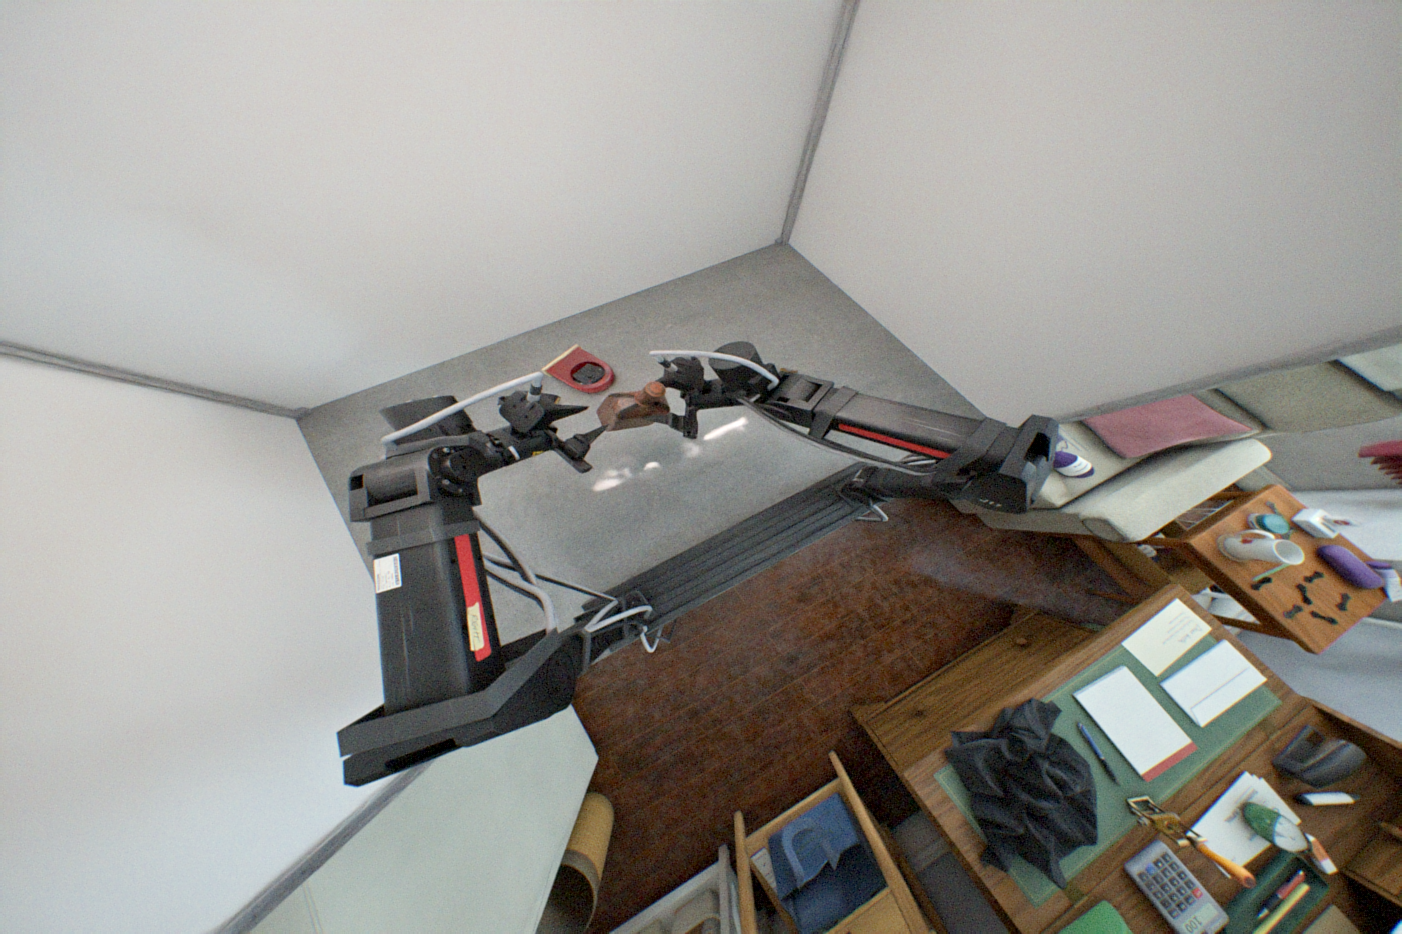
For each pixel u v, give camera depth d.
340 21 0.345
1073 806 0.653
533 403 0.343
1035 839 0.606
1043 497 1.149
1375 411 0.834
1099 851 0.638
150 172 0.376
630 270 0.835
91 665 0.352
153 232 0.418
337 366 0.708
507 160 0.516
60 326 0.458
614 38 0.447
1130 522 0.971
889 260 0.769
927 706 1.158
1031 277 0.575
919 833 1.146
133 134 0.350
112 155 0.356
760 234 0.931
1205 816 0.658
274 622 0.497
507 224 0.602
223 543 0.510
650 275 0.882
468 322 0.757
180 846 0.327
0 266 0.389
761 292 0.934
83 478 0.436
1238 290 0.415
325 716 0.475
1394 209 0.316
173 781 0.346
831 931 0.785
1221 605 1.448
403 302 0.646
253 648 0.460
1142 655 0.751
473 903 0.640
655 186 0.663
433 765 0.725
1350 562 0.961
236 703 0.416
